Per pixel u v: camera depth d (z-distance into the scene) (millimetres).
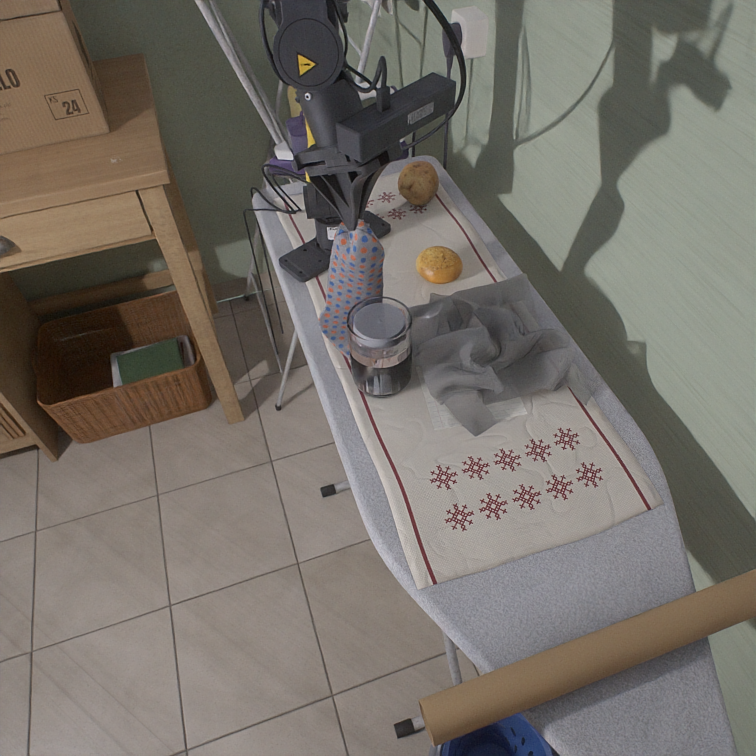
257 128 1820
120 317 1962
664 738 558
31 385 1779
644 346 846
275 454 1811
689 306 740
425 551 680
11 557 1627
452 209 1091
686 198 697
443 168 1185
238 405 1833
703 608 594
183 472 1781
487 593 649
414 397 821
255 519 1676
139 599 1544
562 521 698
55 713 1381
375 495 728
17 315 1823
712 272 689
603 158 821
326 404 822
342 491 1724
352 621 1492
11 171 1221
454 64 1183
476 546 682
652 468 740
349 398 823
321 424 1876
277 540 1635
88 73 1230
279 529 1655
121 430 1864
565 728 566
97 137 1298
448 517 706
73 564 1609
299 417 1896
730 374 705
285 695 1391
